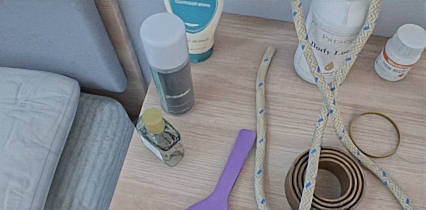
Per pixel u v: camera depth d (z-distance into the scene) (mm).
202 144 477
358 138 478
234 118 494
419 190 445
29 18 591
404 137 478
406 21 517
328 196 444
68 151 705
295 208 423
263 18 571
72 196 667
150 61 387
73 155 700
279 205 440
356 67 528
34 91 648
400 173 456
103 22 628
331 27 405
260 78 509
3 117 608
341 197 408
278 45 547
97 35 609
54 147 632
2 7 576
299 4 391
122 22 636
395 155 467
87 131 725
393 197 442
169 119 494
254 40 552
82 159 699
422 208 435
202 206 428
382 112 495
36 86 655
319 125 435
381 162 463
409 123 487
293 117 493
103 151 716
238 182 454
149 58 383
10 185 569
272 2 540
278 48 545
